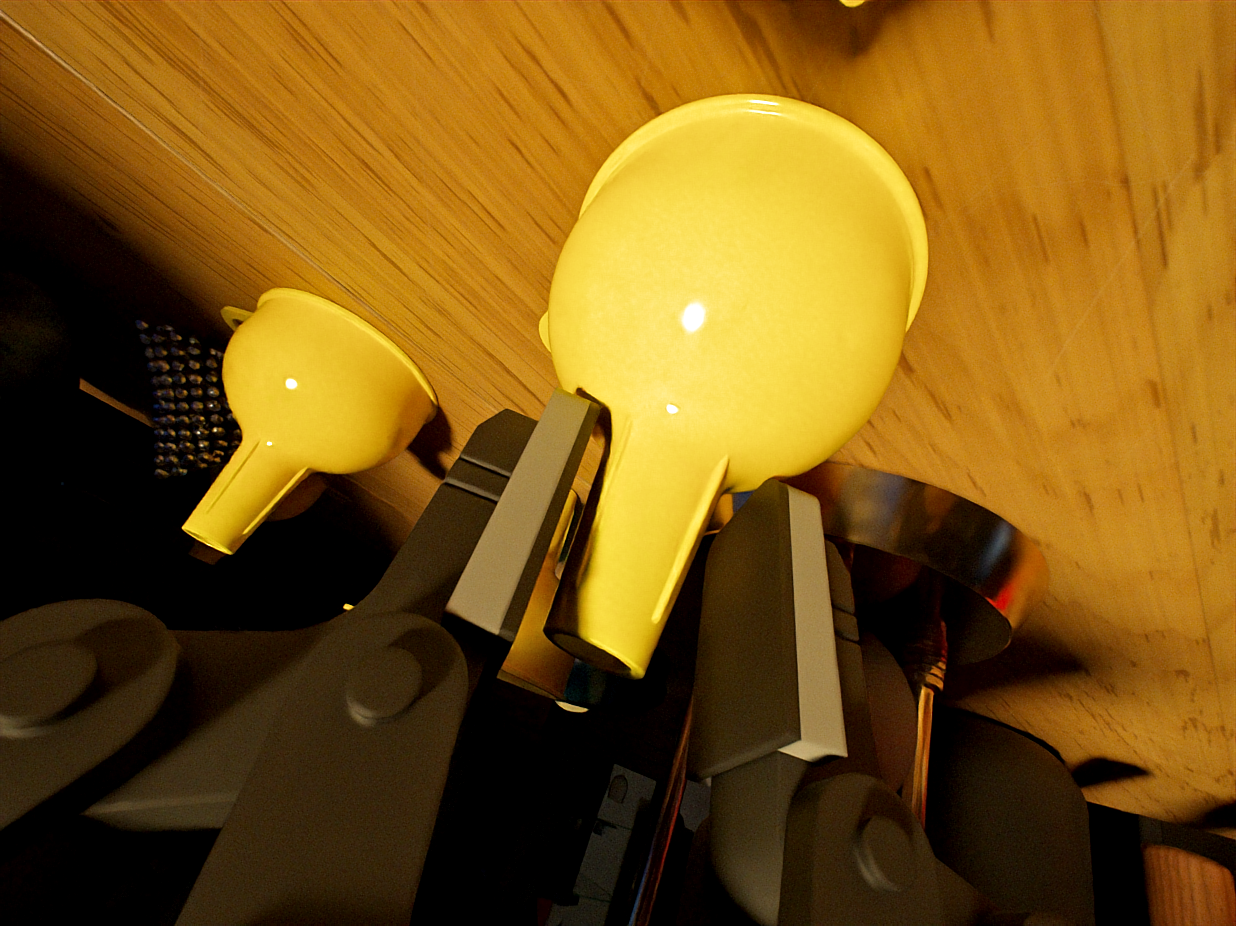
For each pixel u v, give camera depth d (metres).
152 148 0.113
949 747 0.219
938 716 0.232
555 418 0.063
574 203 0.087
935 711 0.236
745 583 0.068
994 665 0.184
